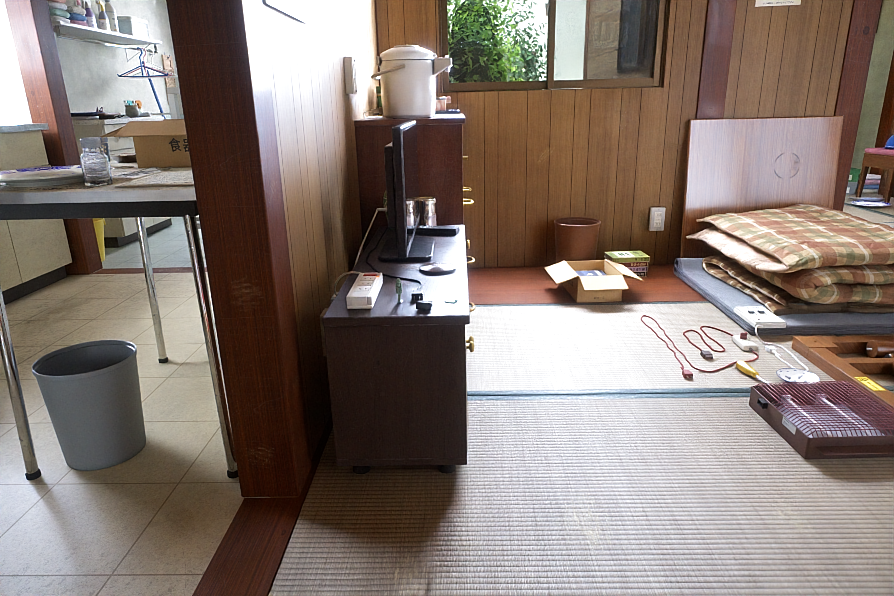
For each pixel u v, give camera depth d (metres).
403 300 1.413
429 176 2.311
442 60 2.255
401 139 1.511
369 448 1.423
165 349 2.152
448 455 1.426
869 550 1.196
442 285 1.522
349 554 1.218
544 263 3.280
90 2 4.125
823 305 2.325
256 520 1.324
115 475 1.499
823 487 1.390
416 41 2.941
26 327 2.543
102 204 1.292
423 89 2.253
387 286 1.524
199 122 1.139
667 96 3.001
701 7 2.873
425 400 1.381
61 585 1.155
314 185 1.624
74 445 1.491
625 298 2.730
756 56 2.936
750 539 1.233
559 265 2.857
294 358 1.373
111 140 3.804
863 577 1.130
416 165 1.995
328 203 1.794
